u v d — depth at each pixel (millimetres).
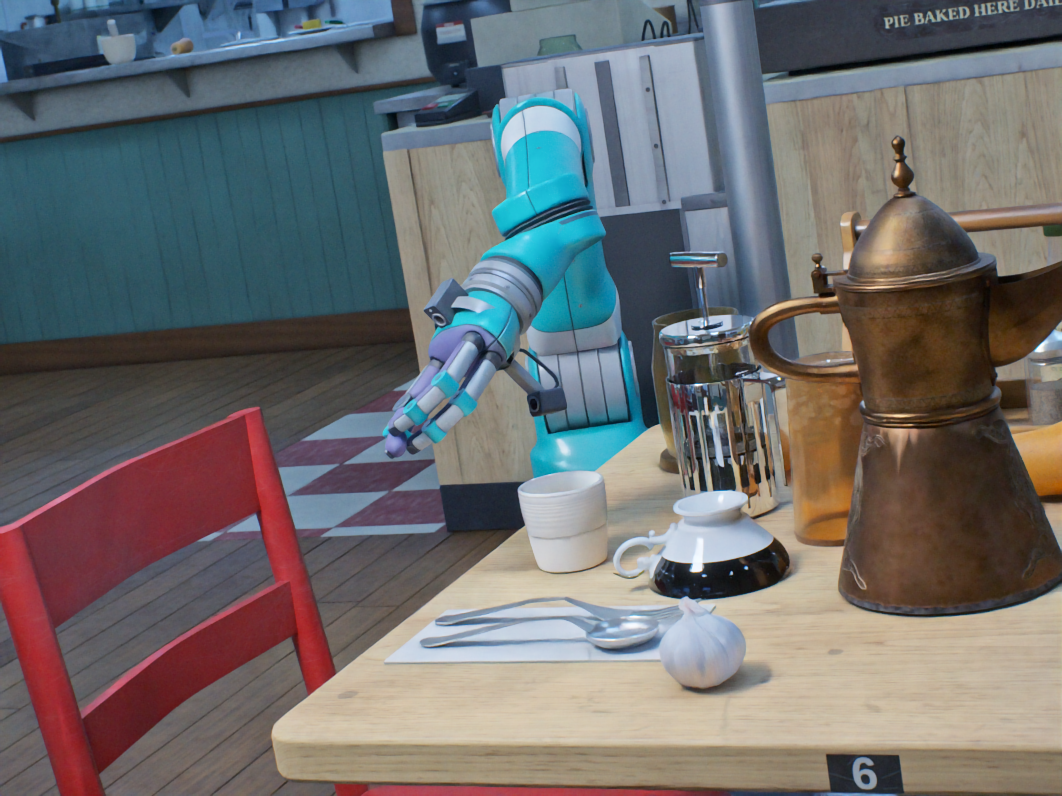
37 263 7784
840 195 3982
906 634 1197
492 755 1136
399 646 1326
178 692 1679
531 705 1176
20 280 7834
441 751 1148
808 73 4086
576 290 1862
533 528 1432
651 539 1359
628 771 1104
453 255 4343
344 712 1215
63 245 7717
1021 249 3869
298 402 6367
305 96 7154
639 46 2076
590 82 2093
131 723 1601
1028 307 1216
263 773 3198
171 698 1668
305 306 7363
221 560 4563
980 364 1228
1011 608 1213
